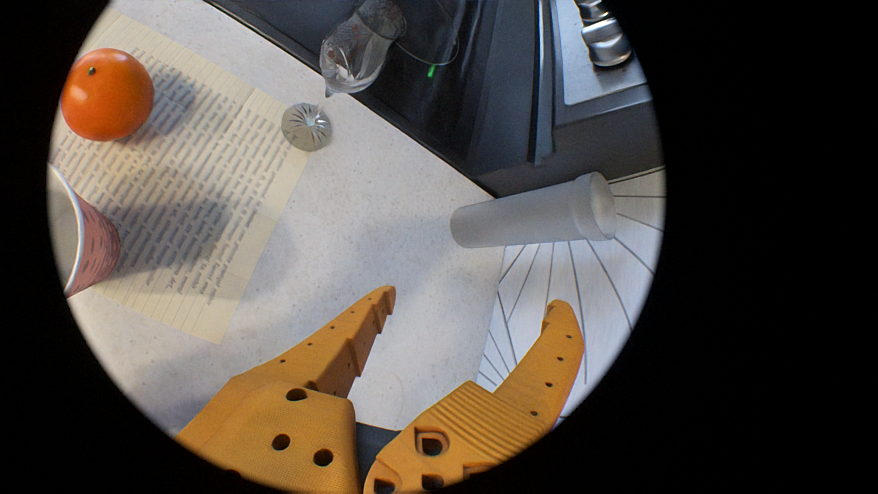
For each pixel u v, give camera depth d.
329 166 0.264
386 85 0.320
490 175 0.330
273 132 0.247
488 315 0.310
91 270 0.123
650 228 0.200
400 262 0.274
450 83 0.374
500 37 0.474
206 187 0.212
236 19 0.261
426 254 0.290
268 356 0.203
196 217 0.204
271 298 0.215
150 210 0.191
